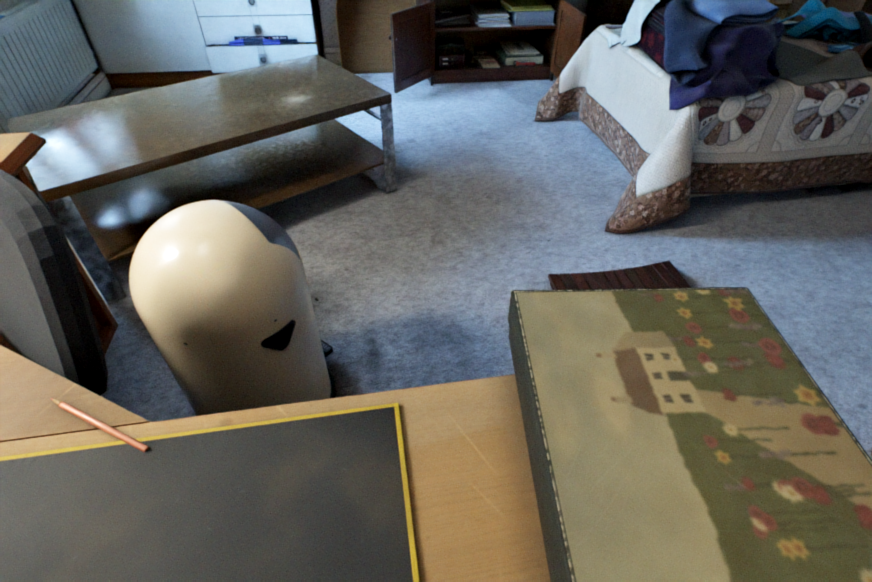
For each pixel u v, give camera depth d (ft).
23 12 7.155
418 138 8.833
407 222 6.906
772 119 6.461
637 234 6.846
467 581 1.449
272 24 9.781
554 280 5.853
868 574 1.247
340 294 5.791
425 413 1.867
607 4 11.530
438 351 5.191
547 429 1.529
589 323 1.871
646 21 6.991
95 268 5.245
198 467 1.671
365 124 9.198
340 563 1.464
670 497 1.380
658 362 1.739
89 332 2.141
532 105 10.074
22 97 6.960
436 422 1.840
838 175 7.334
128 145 5.270
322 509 1.579
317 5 11.296
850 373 5.125
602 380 1.674
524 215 7.115
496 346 5.264
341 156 7.140
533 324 1.859
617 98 7.779
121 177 4.956
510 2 10.549
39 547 1.473
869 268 6.429
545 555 1.508
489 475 1.692
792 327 5.596
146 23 9.393
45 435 1.762
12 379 1.931
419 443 1.774
